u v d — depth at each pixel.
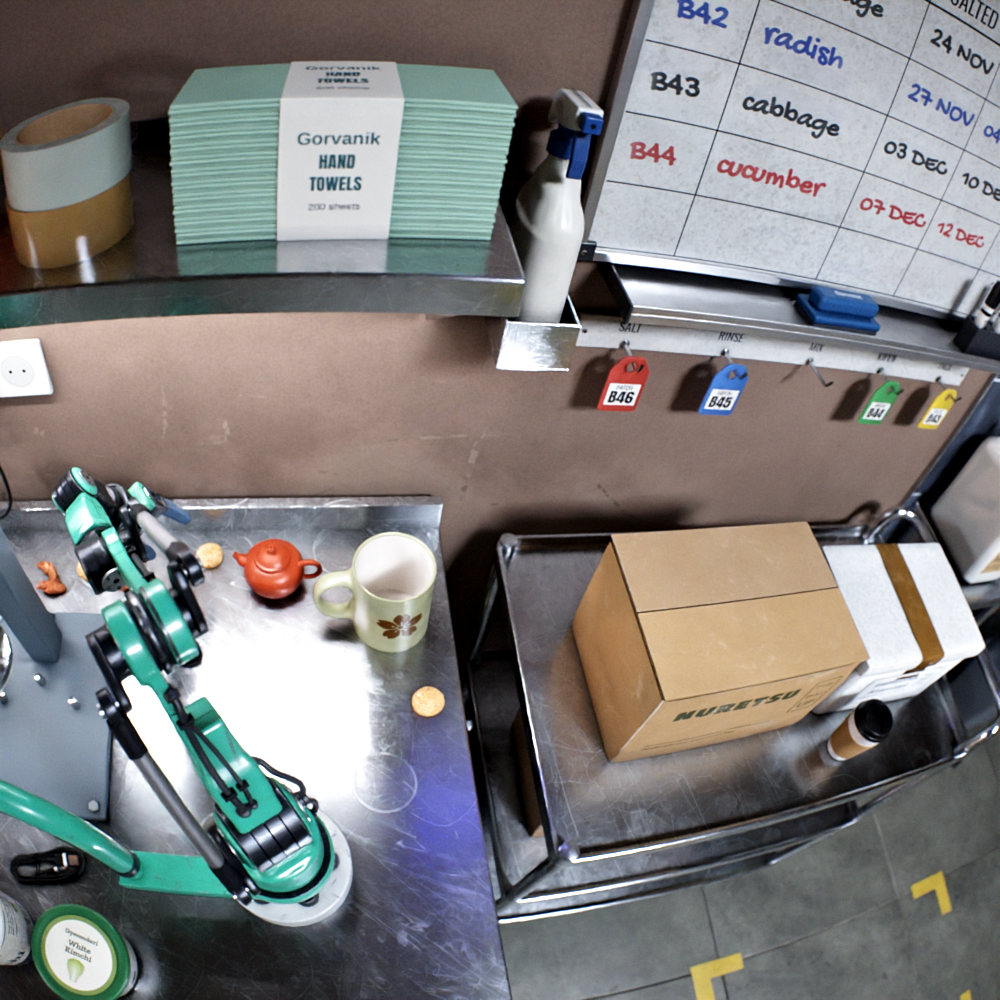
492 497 1.053
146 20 0.456
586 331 0.826
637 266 0.773
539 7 0.526
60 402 0.769
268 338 0.770
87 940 0.509
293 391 0.838
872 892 1.551
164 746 0.743
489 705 1.263
